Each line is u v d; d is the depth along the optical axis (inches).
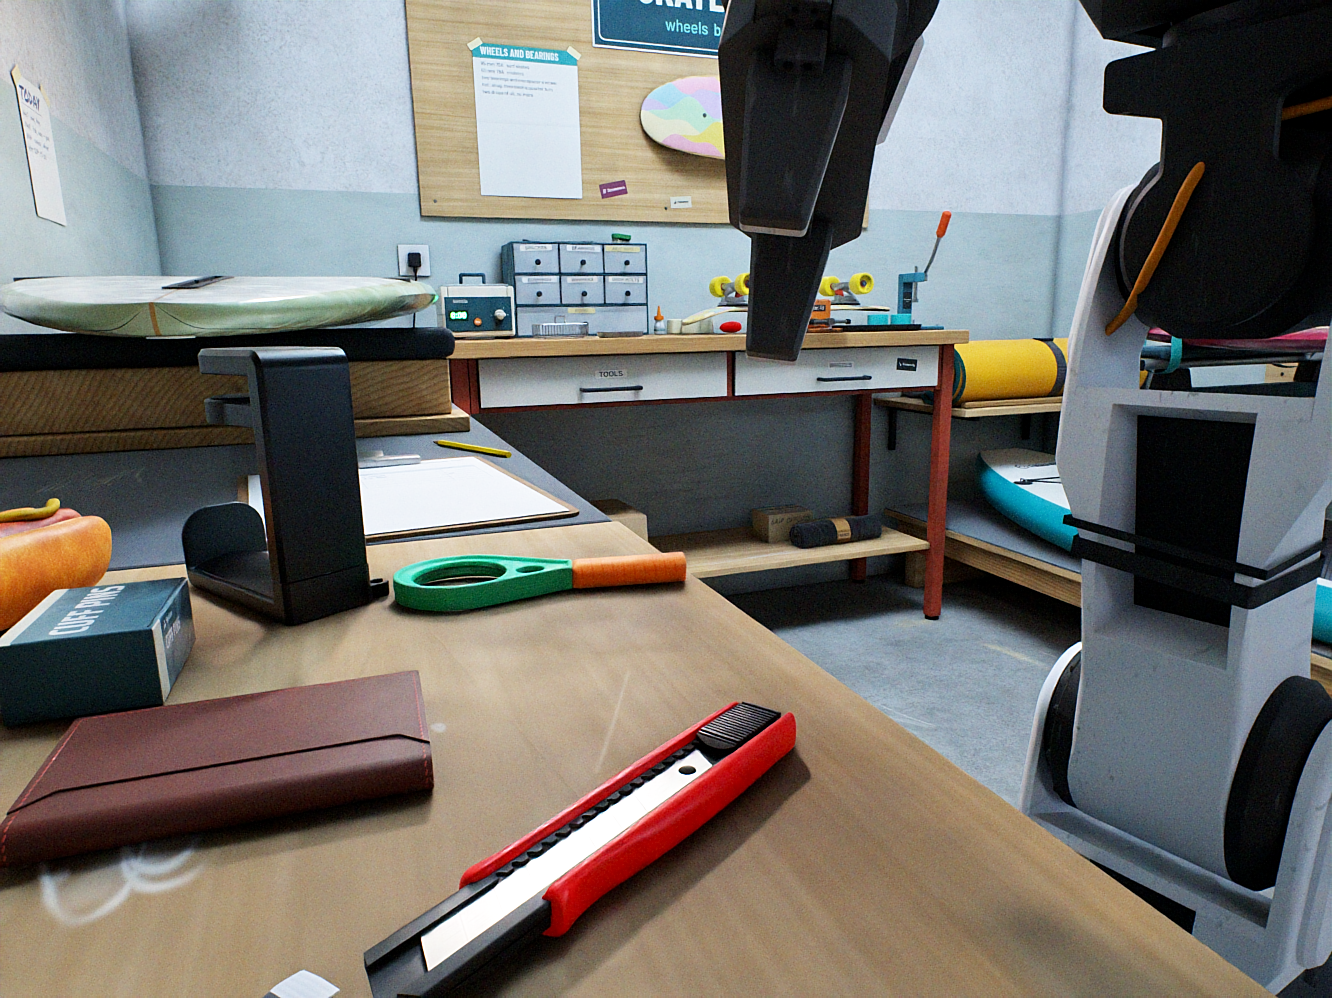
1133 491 22.99
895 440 121.91
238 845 9.09
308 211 91.33
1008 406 105.73
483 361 81.16
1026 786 25.54
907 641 99.84
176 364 39.70
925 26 13.40
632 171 101.95
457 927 7.23
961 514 114.71
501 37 94.19
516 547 21.06
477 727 11.66
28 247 51.13
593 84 98.51
